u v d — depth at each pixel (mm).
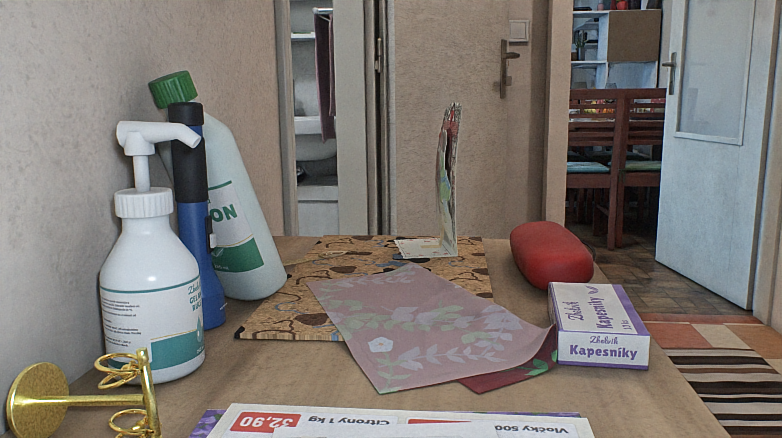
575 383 378
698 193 3030
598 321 413
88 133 414
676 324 2543
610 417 339
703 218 2991
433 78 1874
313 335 448
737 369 2116
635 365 395
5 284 340
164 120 520
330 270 612
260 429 320
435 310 489
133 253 373
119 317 372
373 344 431
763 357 2219
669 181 3308
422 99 1827
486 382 379
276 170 836
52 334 380
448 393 368
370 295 528
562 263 530
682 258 3193
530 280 550
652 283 3087
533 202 2533
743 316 2611
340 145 1704
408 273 578
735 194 2734
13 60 345
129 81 465
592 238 4048
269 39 801
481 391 367
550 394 365
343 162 1711
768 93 2512
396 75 1694
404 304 504
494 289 561
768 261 2498
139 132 372
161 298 373
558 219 2396
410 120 1779
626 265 3411
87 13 412
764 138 2545
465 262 635
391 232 1777
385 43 1679
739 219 2709
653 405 351
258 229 511
